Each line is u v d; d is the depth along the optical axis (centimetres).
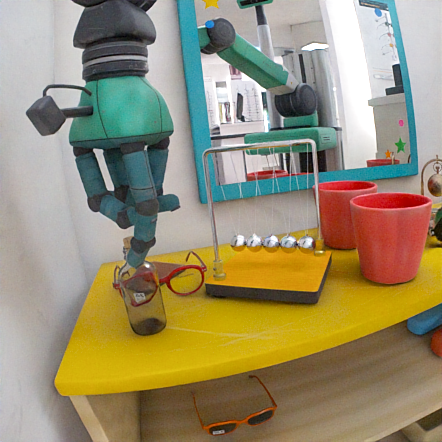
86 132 24.3
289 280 36.1
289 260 42.1
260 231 61.1
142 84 24.2
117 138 23.4
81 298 50.8
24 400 22.7
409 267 33.3
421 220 31.3
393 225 31.7
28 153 35.9
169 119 26.3
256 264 42.3
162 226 57.3
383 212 31.9
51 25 44.4
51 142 45.9
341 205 45.6
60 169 49.9
